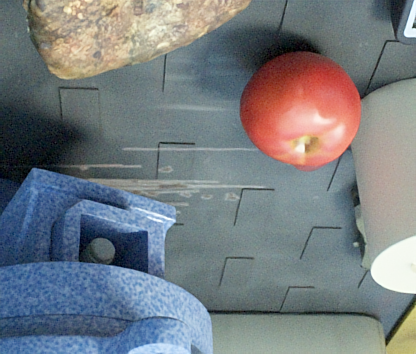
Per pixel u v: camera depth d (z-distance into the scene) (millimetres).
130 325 338
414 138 446
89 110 482
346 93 418
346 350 715
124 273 383
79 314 364
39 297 366
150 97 476
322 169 544
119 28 357
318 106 409
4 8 413
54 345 341
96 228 428
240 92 474
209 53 446
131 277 384
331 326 726
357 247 637
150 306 382
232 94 476
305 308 726
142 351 332
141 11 357
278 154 432
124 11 351
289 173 547
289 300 711
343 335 722
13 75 456
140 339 330
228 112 490
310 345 714
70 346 342
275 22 428
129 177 545
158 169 536
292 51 447
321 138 423
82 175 541
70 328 357
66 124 493
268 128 417
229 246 629
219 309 725
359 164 472
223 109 487
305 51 428
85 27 346
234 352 703
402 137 449
